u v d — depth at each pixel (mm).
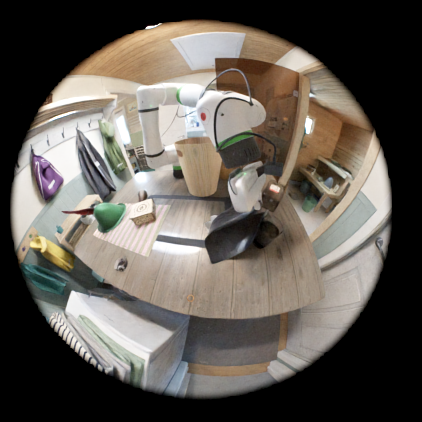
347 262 204
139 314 386
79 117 377
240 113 161
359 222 157
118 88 598
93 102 360
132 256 358
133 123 1675
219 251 356
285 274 265
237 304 230
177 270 324
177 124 1497
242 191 194
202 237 415
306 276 233
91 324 107
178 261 348
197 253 367
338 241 289
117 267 291
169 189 680
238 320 625
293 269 269
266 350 312
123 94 748
